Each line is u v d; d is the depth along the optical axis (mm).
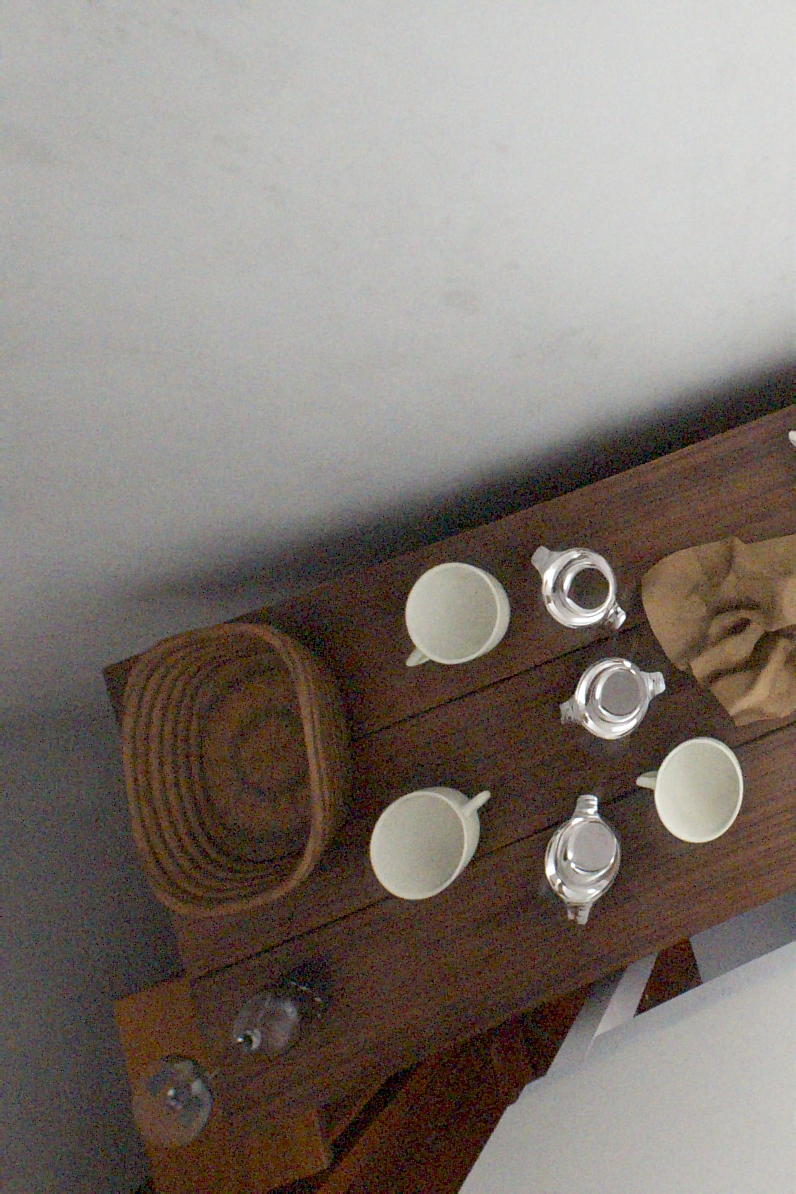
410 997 702
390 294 449
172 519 641
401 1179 1016
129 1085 1142
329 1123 916
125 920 1208
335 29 288
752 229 528
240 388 489
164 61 277
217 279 389
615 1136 525
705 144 424
